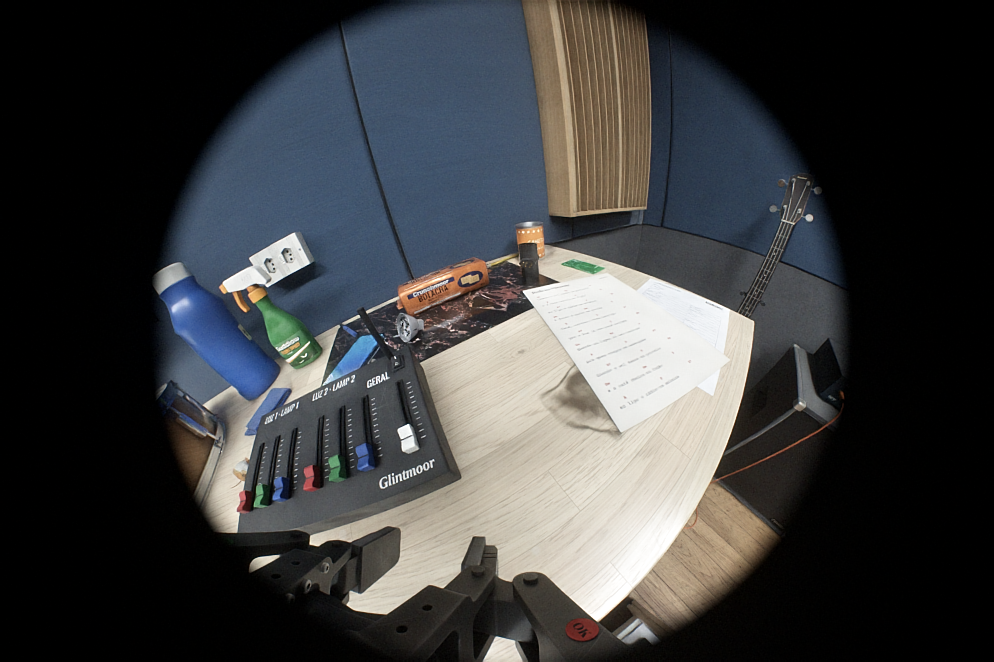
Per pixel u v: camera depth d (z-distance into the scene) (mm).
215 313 163
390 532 65
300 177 229
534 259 395
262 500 73
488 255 564
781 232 265
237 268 221
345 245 352
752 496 352
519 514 111
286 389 232
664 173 666
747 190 391
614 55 261
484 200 470
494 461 148
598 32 205
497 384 216
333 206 297
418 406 158
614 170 535
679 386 163
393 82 213
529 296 357
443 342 289
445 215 442
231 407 216
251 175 167
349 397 167
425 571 80
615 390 180
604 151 465
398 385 175
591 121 378
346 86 176
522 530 101
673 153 572
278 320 240
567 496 116
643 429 142
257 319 288
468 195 442
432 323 337
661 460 116
